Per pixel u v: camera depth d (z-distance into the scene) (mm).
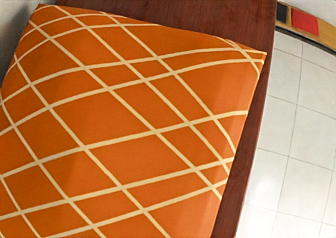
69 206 292
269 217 2393
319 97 2378
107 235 299
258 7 434
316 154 2380
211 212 333
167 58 315
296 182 2386
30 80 303
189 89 310
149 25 342
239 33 435
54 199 294
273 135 2392
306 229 2383
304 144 2384
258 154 2396
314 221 2381
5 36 376
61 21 319
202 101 312
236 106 324
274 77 2391
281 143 2390
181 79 311
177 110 309
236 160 435
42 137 295
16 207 307
